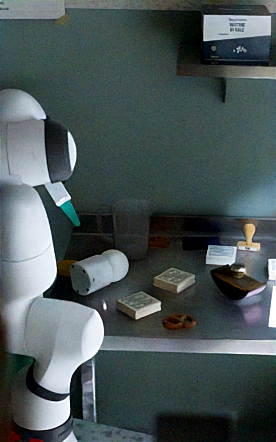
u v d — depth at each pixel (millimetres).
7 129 1570
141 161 2613
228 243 2634
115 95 2531
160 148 2595
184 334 2168
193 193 2652
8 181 1562
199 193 2652
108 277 2335
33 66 2500
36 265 1598
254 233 2666
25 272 1597
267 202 2660
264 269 2488
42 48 2478
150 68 2496
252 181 2632
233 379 2925
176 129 2570
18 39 2468
